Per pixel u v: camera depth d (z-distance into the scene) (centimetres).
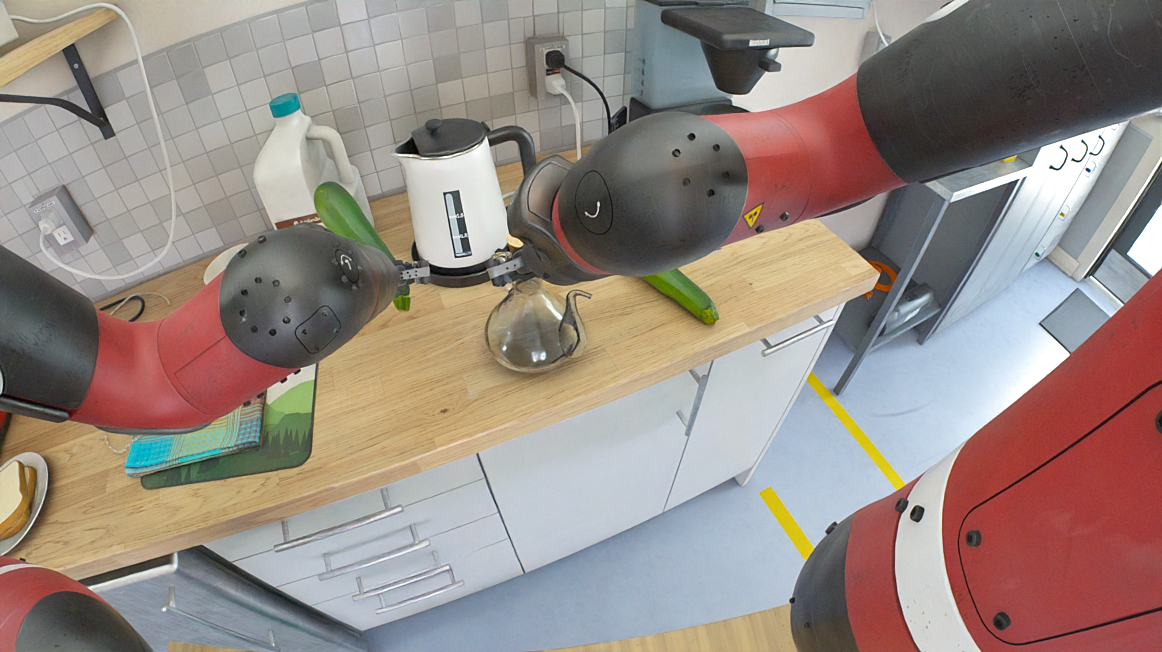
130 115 61.2
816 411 167.4
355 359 67.1
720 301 74.7
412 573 90.5
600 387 64.1
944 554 12.5
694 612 123.0
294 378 64.4
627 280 77.9
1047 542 8.6
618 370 65.9
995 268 173.1
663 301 74.7
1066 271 223.5
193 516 49.2
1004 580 9.8
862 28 116.5
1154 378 6.5
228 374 27.5
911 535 14.8
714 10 73.8
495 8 80.1
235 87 68.4
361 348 68.5
